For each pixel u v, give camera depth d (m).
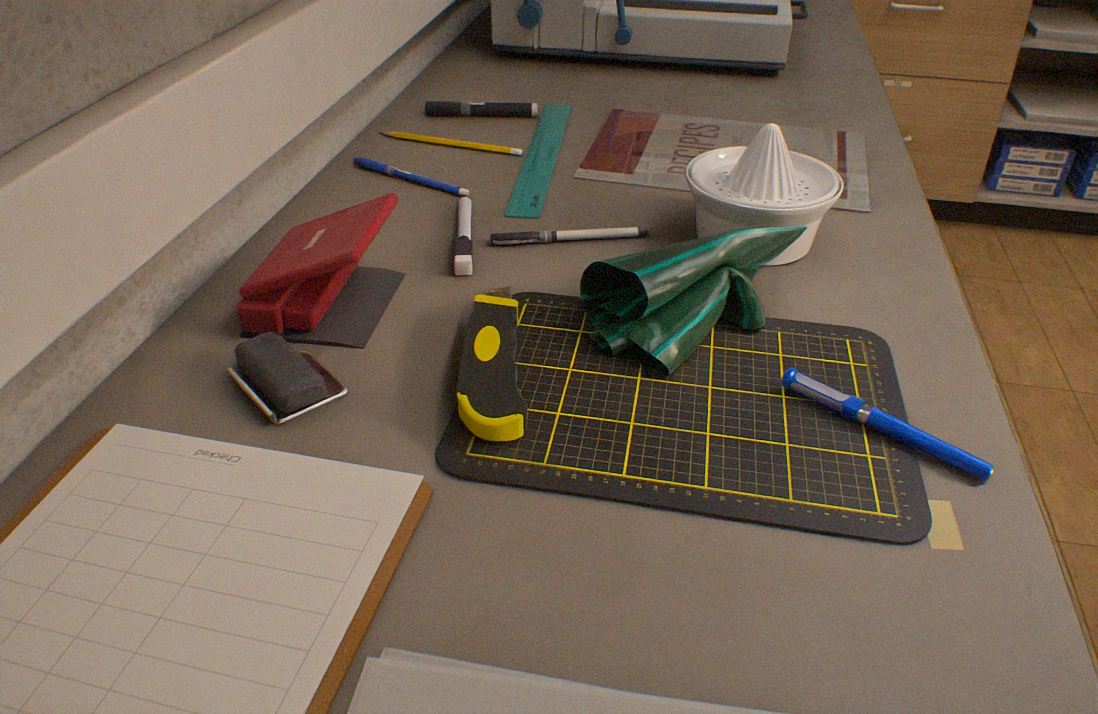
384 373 0.626
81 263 0.531
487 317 0.644
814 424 0.582
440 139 0.982
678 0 1.200
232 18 0.729
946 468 0.553
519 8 1.208
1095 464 1.870
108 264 0.556
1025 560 0.491
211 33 0.702
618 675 0.427
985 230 2.771
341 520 0.503
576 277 0.744
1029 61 2.990
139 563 0.476
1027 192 2.720
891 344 0.666
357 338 0.659
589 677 0.426
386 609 0.457
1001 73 2.488
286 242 0.695
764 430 0.575
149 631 0.439
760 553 0.492
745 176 0.753
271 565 0.476
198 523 0.500
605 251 0.783
